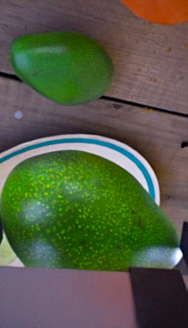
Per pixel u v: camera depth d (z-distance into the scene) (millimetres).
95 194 143
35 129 371
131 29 348
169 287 77
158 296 74
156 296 74
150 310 70
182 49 381
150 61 375
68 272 82
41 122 369
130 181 158
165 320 67
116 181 152
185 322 67
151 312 69
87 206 140
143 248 154
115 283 79
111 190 147
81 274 82
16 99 346
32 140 377
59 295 74
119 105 392
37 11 309
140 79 383
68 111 373
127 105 396
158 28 358
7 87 336
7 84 335
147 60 373
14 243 149
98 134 403
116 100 393
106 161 160
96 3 323
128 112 401
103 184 147
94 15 328
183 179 495
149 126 422
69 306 71
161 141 442
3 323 66
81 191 141
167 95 407
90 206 141
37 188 141
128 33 350
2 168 363
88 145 383
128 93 387
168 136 442
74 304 72
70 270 83
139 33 354
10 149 347
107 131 405
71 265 142
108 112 391
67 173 144
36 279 79
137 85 386
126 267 151
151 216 159
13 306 70
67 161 148
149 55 371
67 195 140
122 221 146
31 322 67
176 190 503
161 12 251
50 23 318
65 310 70
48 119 370
